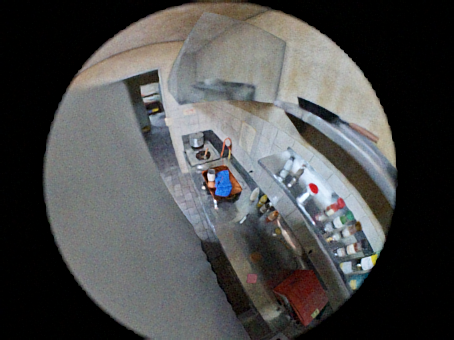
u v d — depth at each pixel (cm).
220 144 166.9
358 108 16.4
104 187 6.1
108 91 6.5
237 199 108.1
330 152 37.7
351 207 29.8
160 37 44.7
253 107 78.6
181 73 29.9
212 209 100.3
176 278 11.6
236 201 106.6
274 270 62.5
